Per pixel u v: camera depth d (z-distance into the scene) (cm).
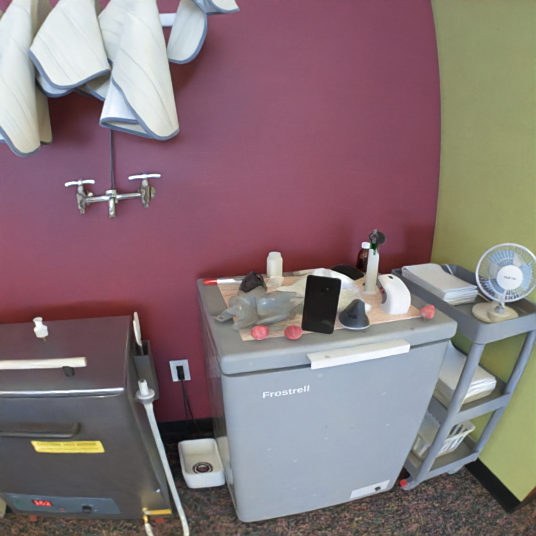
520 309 107.5
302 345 83.0
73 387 77.9
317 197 135.7
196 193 124.8
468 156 124.8
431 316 91.6
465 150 125.5
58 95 67.9
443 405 113.4
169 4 93.9
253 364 80.4
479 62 102.4
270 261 122.9
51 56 55.9
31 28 53.4
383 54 118.1
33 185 108.8
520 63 84.8
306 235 140.5
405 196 144.1
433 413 110.8
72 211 116.2
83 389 77.6
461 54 109.3
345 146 130.3
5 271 116.8
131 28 58.2
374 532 105.0
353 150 131.6
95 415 80.6
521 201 104.2
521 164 100.4
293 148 126.4
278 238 138.3
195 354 148.8
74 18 54.7
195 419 162.1
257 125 120.3
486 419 125.0
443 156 139.0
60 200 113.5
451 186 138.3
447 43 113.9
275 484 101.9
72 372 82.1
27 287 121.4
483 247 126.1
